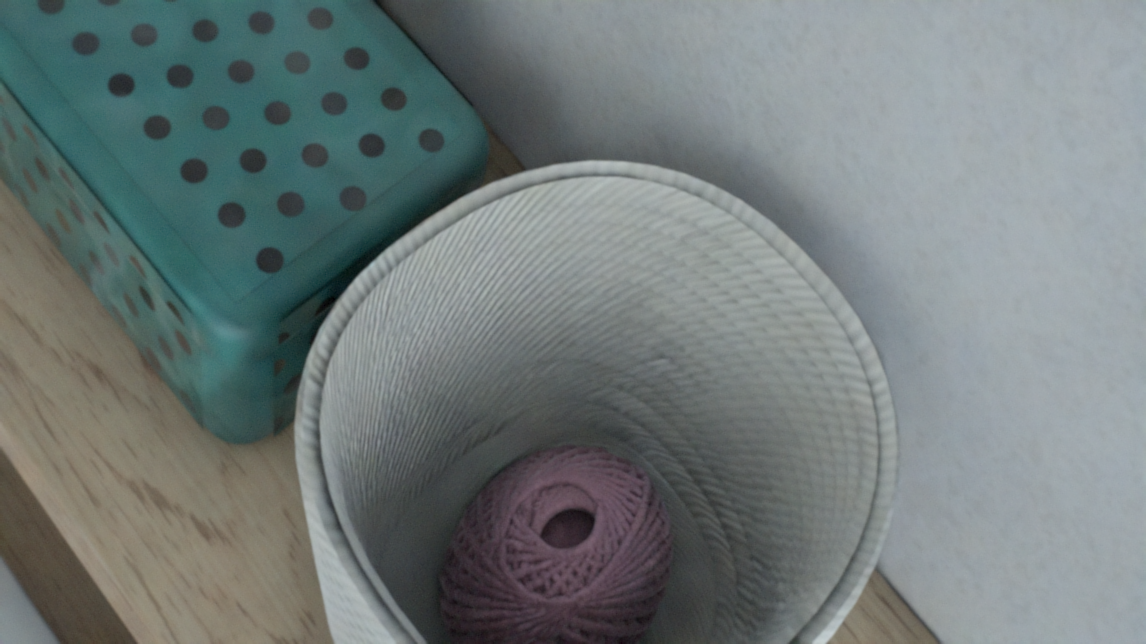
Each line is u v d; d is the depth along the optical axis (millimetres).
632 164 472
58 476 516
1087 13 373
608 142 553
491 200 462
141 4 516
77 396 529
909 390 490
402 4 617
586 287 500
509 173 597
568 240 484
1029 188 413
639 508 483
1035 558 482
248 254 480
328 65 517
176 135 495
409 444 505
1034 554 481
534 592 465
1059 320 427
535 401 532
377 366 457
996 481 479
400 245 446
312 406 415
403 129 510
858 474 443
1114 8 367
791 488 484
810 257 496
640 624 483
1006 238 428
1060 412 443
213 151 495
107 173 486
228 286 474
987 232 432
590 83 544
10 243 551
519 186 465
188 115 499
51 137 492
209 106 502
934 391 481
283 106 507
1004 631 511
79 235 523
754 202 505
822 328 455
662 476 532
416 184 502
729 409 503
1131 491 437
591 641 471
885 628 537
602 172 472
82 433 524
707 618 513
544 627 464
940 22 410
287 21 522
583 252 488
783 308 466
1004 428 465
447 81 523
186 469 524
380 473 497
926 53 418
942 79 418
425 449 512
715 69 489
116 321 540
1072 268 415
